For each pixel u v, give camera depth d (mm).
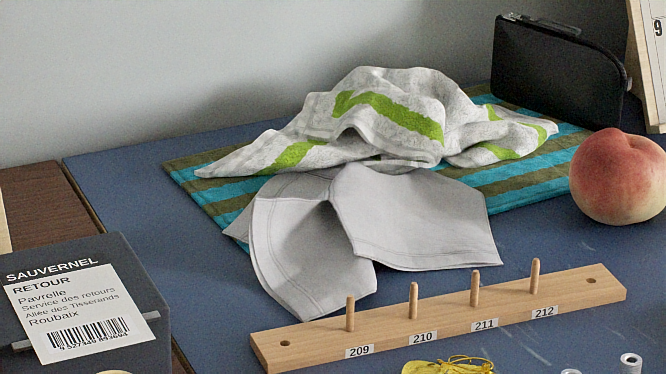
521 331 1231
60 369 1102
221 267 1298
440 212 1362
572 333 1230
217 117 1521
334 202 1318
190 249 1320
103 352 1110
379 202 1342
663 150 1353
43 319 1098
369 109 1417
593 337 1226
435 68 1598
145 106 1483
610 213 1335
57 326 1091
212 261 1305
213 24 1473
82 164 1435
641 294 1278
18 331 1087
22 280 1138
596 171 1327
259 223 1287
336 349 1189
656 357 1206
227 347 1205
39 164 1433
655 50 1499
